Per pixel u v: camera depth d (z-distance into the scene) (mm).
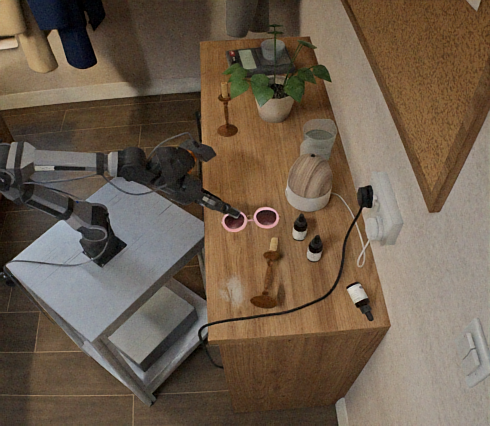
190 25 2448
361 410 1382
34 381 1775
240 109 1520
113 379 1786
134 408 1717
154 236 1308
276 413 1702
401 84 857
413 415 930
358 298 1078
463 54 608
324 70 1272
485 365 613
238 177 1346
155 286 1241
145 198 1389
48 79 2650
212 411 1710
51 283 1222
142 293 1203
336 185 1323
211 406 1722
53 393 1747
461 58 616
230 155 1398
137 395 1619
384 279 1103
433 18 684
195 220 1338
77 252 1280
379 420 1187
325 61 1545
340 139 1431
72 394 1747
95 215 1168
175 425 1678
